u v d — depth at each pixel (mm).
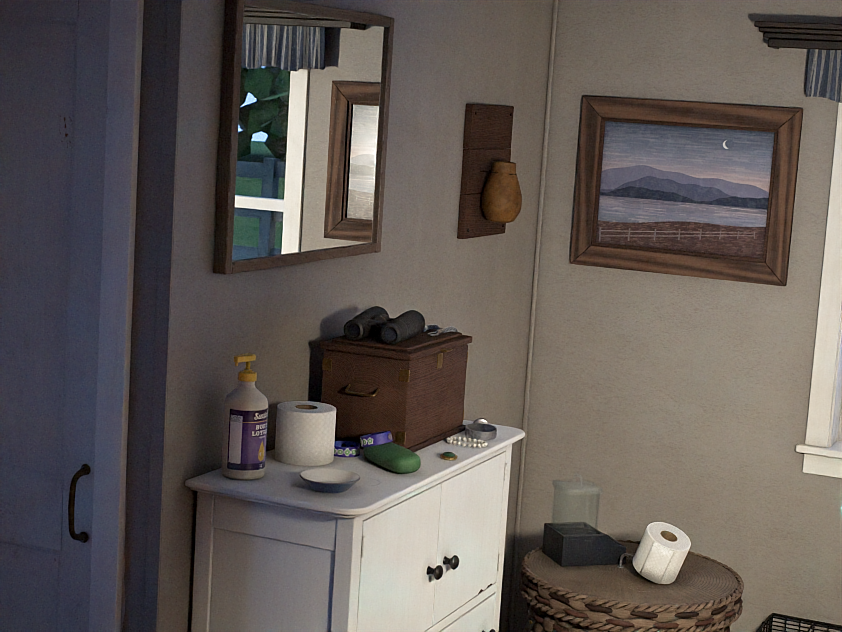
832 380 4047
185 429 2785
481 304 4026
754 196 4084
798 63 4014
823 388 4059
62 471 2887
